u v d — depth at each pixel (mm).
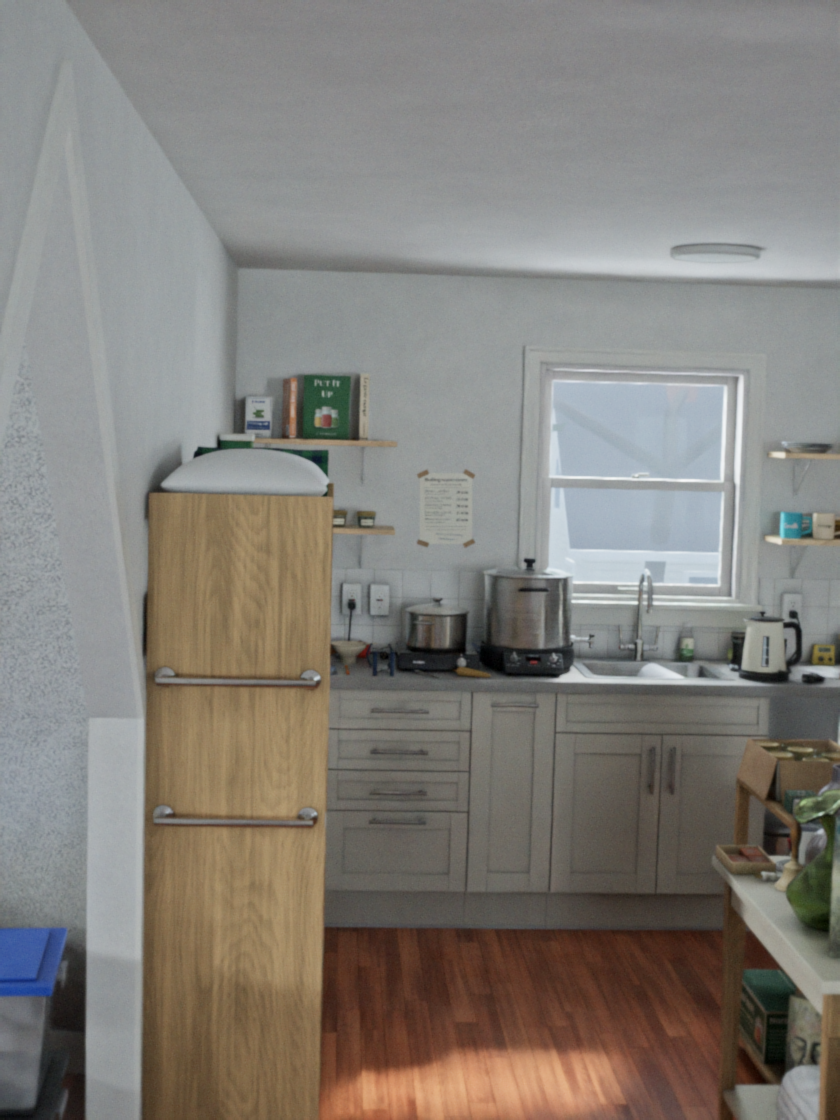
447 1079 4376
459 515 6128
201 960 3373
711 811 5686
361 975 5198
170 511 3296
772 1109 3749
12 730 3307
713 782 5678
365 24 2337
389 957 5385
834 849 3114
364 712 5591
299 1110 3410
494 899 5727
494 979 5196
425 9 2244
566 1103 4238
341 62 2585
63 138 2195
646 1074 4446
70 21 2291
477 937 5626
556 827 5652
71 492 2792
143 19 2339
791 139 3130
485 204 4153
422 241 5002
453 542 6135
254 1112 3405
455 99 2850
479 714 5605
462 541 6136
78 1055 4331
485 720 5608
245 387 6047
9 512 2826
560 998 5035
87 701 3239
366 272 6036
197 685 3259
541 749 5627
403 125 3107
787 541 5952
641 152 3327
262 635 3326
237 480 3365
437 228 4671
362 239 4992
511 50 2472
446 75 2659
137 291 3117
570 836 5657
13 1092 3197
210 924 3368
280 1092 3405
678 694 5597
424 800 5624
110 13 2309
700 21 2264
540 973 5266
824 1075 3043
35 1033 4320
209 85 2786
